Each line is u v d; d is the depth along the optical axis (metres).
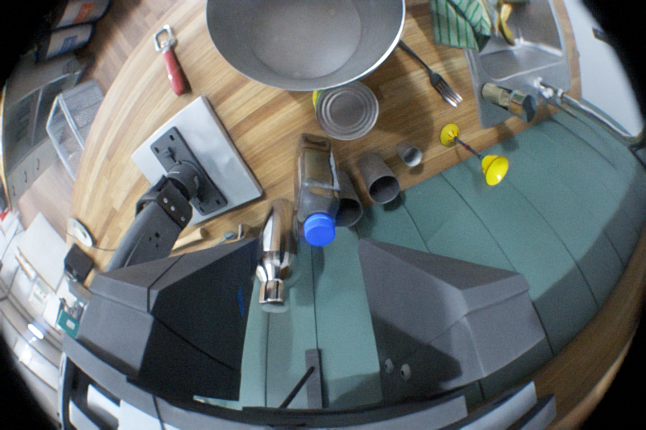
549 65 0.189
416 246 0.329
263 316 0.393
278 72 0.270
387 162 0.388
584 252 0.122
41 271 1.036
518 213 0.244
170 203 0.238
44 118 0.474
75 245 0.477
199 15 0.187
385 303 0.077
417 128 0.343
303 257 0.453
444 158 0.384
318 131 0.343
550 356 0.094
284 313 0.374
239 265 0.085
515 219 0.243
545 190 0.224
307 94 0.300
